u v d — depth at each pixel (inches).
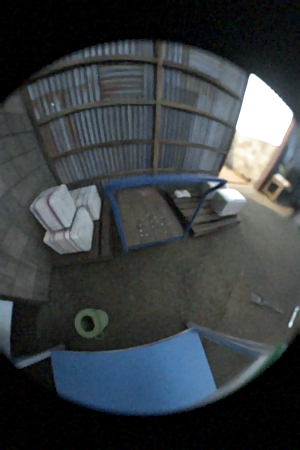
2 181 15.78
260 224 57.41
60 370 9.48
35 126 22.87
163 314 29.81
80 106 24.98
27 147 23.62
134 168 60.70
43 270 32.42
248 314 23.94
